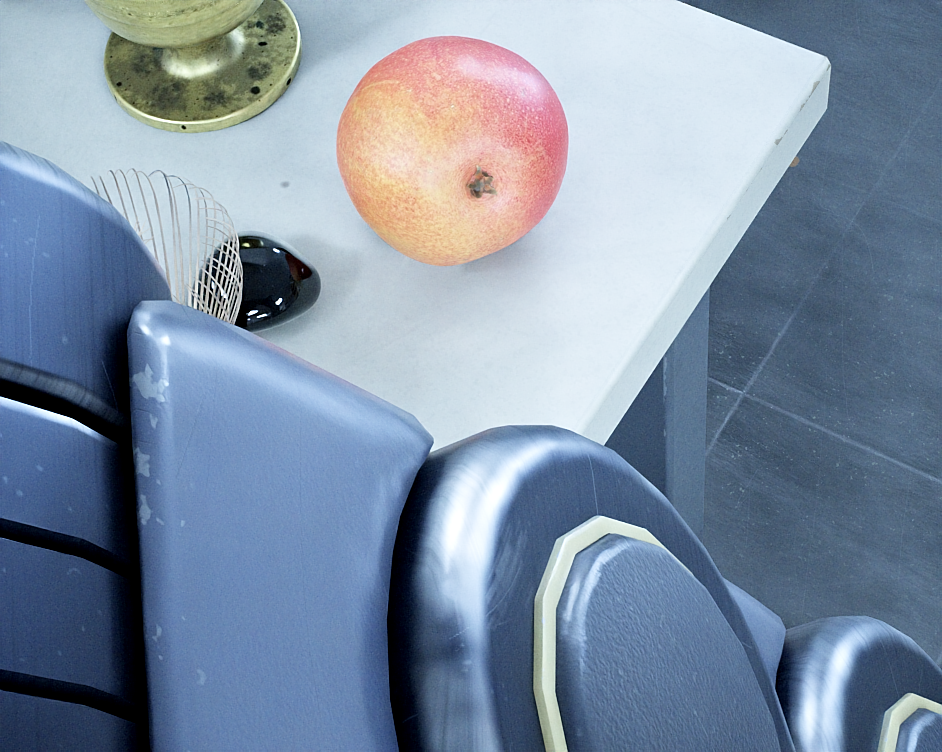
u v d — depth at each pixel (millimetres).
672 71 690
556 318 636
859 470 1519
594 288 642
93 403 119
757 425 1549
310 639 125
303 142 686
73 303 120
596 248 650
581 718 138
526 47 702
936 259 1623
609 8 709
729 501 1513
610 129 678
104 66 706
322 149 683
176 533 118
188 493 120
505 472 147
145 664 113
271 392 132
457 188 597
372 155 599
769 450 1535
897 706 192
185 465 121
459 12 714
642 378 645
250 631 121
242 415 128
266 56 701
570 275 645
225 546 121
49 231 121
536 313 638
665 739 144
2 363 114
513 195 605
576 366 625
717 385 1572
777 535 1494
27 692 107
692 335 789
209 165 683
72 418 120
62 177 124
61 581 111
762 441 1540
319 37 713
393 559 140
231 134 690
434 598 135
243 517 124
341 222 665
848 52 1754
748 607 185
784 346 1587
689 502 895
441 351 633
